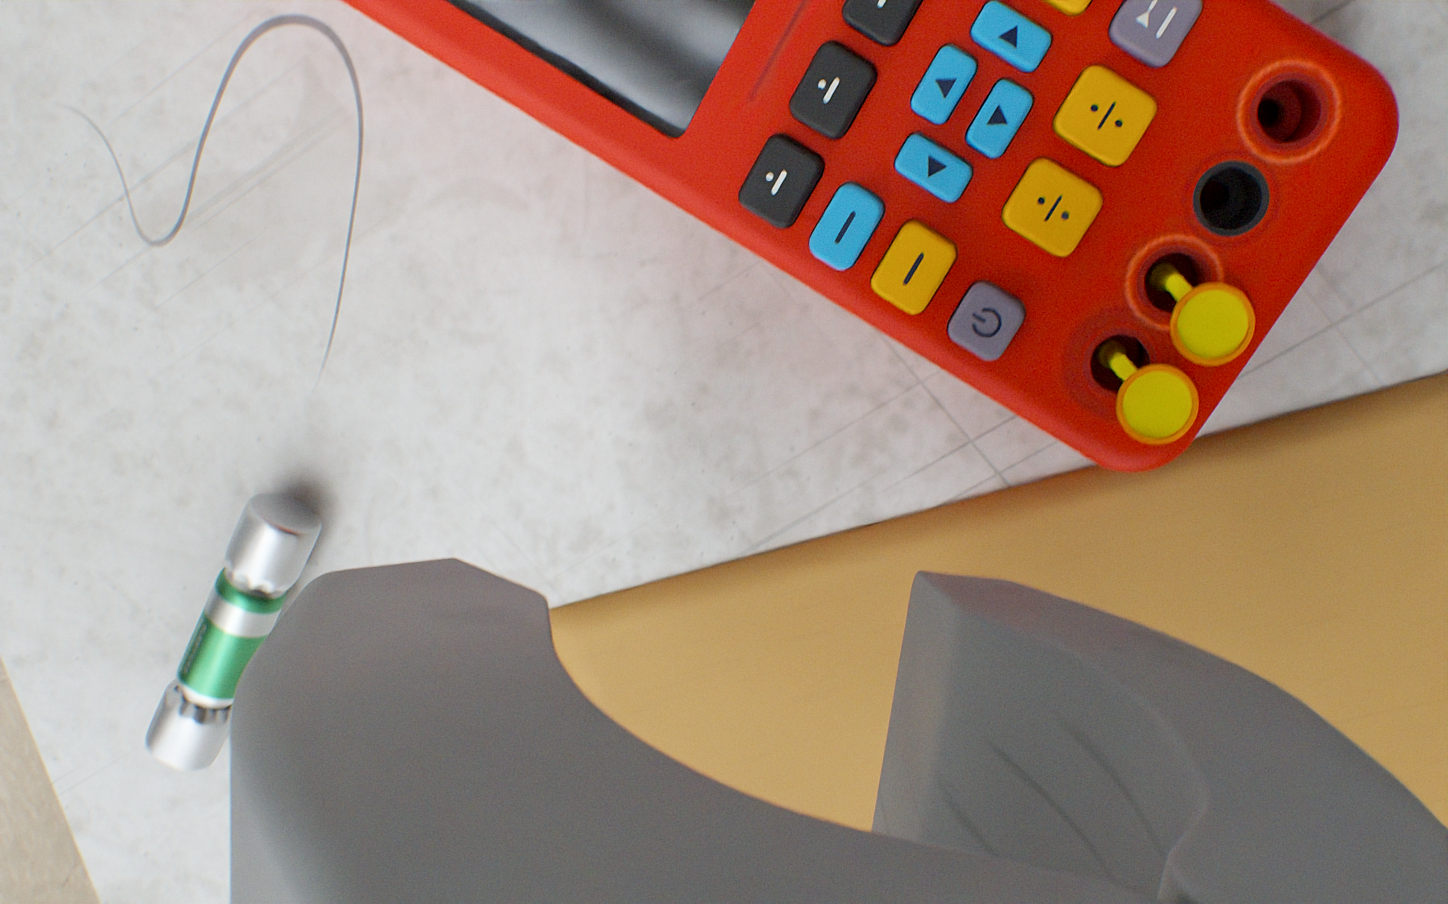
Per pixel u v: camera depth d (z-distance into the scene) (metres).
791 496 0.225
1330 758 0.100
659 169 0.186
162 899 0.261
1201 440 0.213
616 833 0.080
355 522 0.237
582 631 0.235
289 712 0.091
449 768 0.085
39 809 1.344
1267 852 0.086
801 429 0.222
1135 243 0.179
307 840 0.076
